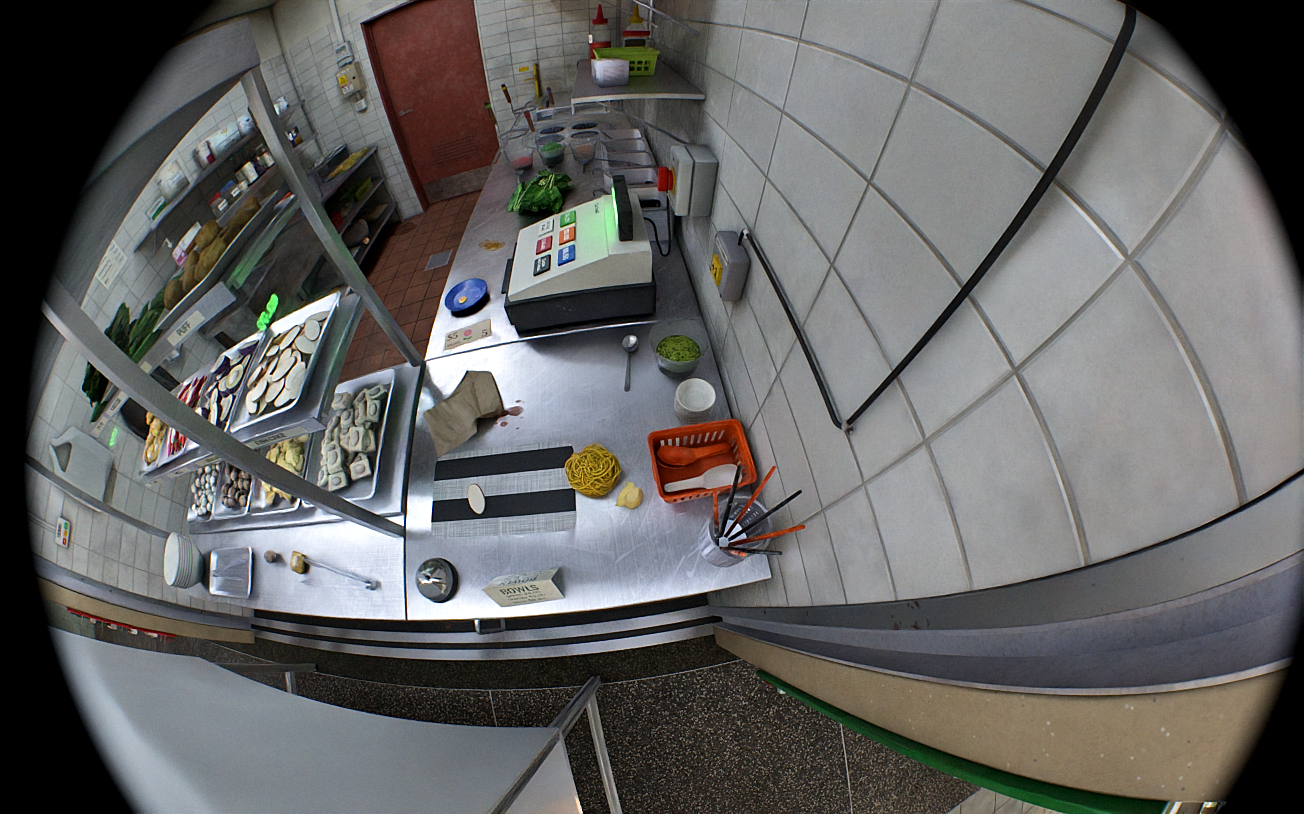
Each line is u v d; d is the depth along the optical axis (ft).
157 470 0.955
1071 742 0.269
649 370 2.557
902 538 0.920
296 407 1.283
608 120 4.896
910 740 0.811
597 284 2.417
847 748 3.753
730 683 4.157
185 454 1.080
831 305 1.109
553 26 4.280
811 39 0.637
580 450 2.284
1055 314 0.376
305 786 0.530
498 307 2.749
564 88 6.030
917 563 0.855
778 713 3.996
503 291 2.509
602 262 2.244
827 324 1.160
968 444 0.653
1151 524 0.223
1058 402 0.409
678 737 3.824
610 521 2.119
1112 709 0.209
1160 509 0.207
